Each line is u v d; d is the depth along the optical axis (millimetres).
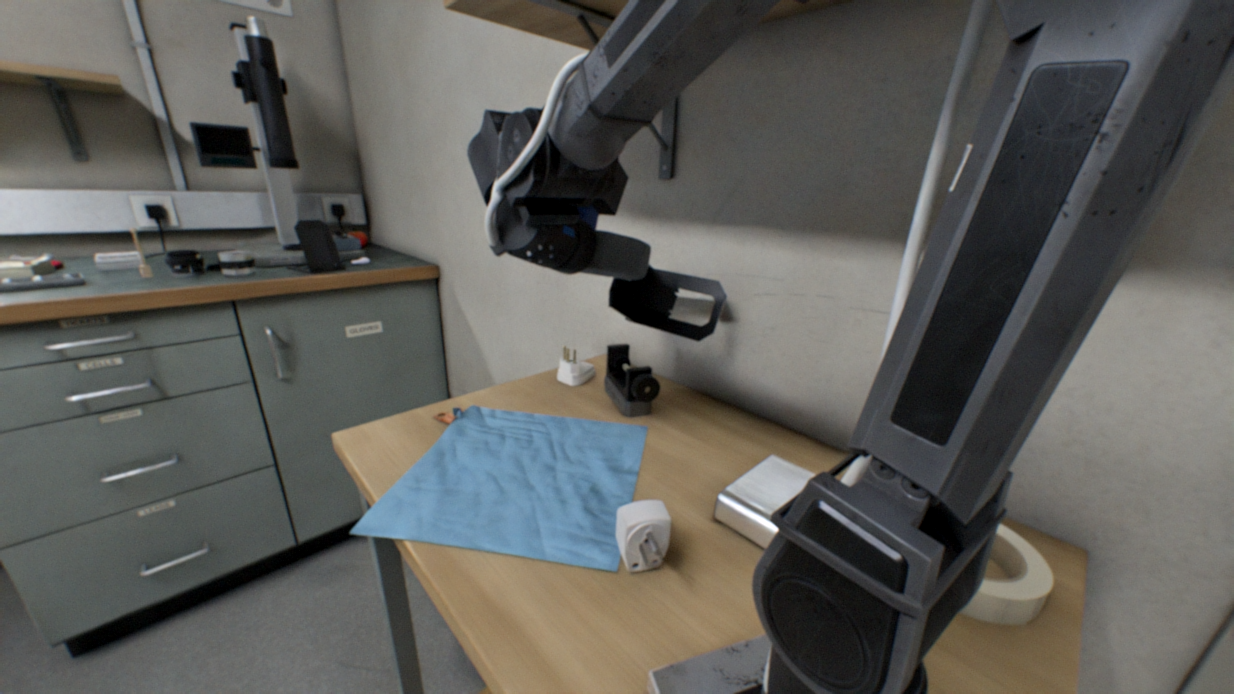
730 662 288
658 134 630
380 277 1226
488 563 377
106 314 912
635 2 216
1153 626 398
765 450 555
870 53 457
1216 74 96
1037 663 312
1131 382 376
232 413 1100
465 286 1237
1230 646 359
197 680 1039
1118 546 403
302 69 1468
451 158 1138
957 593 183
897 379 152
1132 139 103
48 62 1133
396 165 1403
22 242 1181
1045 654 318
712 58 232
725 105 581
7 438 867
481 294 1179
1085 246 113
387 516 423
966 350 134
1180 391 357
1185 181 334
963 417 138
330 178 1600
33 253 1198
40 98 1140
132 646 1107
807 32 494
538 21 546
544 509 439
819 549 165
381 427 574
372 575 1329
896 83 447
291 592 1266
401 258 1416
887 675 156
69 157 1196
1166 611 390
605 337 853
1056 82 110
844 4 464
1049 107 112
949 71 416
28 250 1191
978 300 130
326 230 1191
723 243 626
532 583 359
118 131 1241
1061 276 117
